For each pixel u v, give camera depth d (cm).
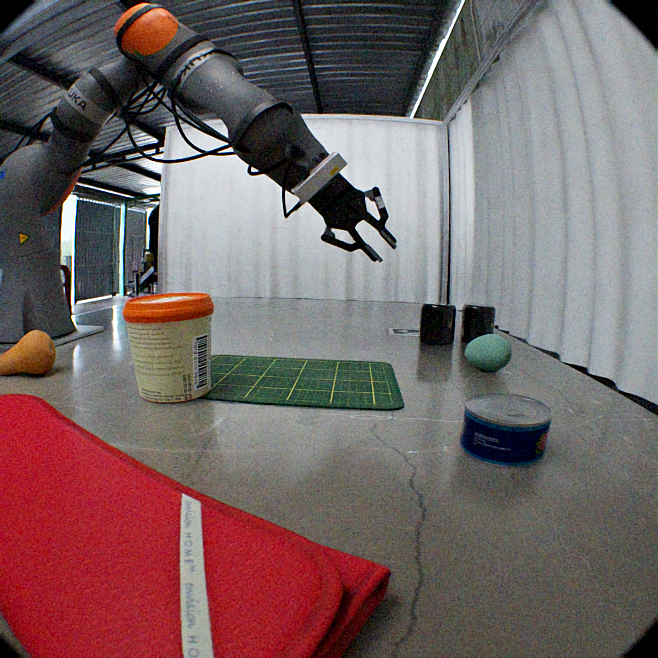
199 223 173.0
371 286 173.7
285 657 9.9
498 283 111.2
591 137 52.0
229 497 26.0
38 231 66.8
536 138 74.4
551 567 17.1
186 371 43.5
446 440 36.0
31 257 66.3
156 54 55.4
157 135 606.4
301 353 71.2
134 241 1222.4
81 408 39.2
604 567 15.6
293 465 31.3
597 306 56.8
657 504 19.8
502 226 107.6
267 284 174.7
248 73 433.1
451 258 164.6
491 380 55.8
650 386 42.7
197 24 293.4
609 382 63.8
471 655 12.1
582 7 39.6
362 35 343.6
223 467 30.2
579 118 56.0
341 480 29.1
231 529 17.3
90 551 13.8
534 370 61.3
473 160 125.7
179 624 10.8
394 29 326.3
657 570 13.3
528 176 84.8
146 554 14.5
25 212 62.5
